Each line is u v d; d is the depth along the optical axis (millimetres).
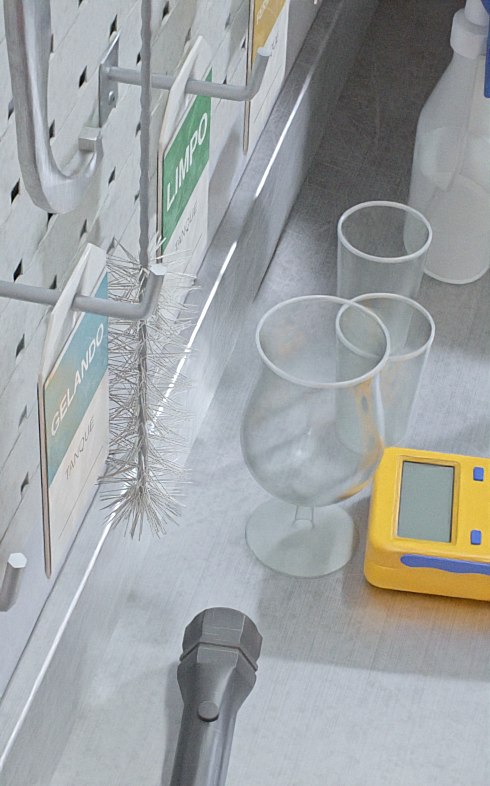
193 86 814
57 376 712
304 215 1455
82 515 1090
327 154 1510
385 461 1222
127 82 821
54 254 805
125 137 875
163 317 790
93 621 1099
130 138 887
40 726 1030
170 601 1183
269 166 1331
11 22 550
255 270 1360
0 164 710
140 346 805
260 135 1358
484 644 1172
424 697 1141
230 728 1087
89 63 796
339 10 1472
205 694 1093
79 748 1103
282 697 1136
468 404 1319
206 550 1214
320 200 1469
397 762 1107
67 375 725
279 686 1141
